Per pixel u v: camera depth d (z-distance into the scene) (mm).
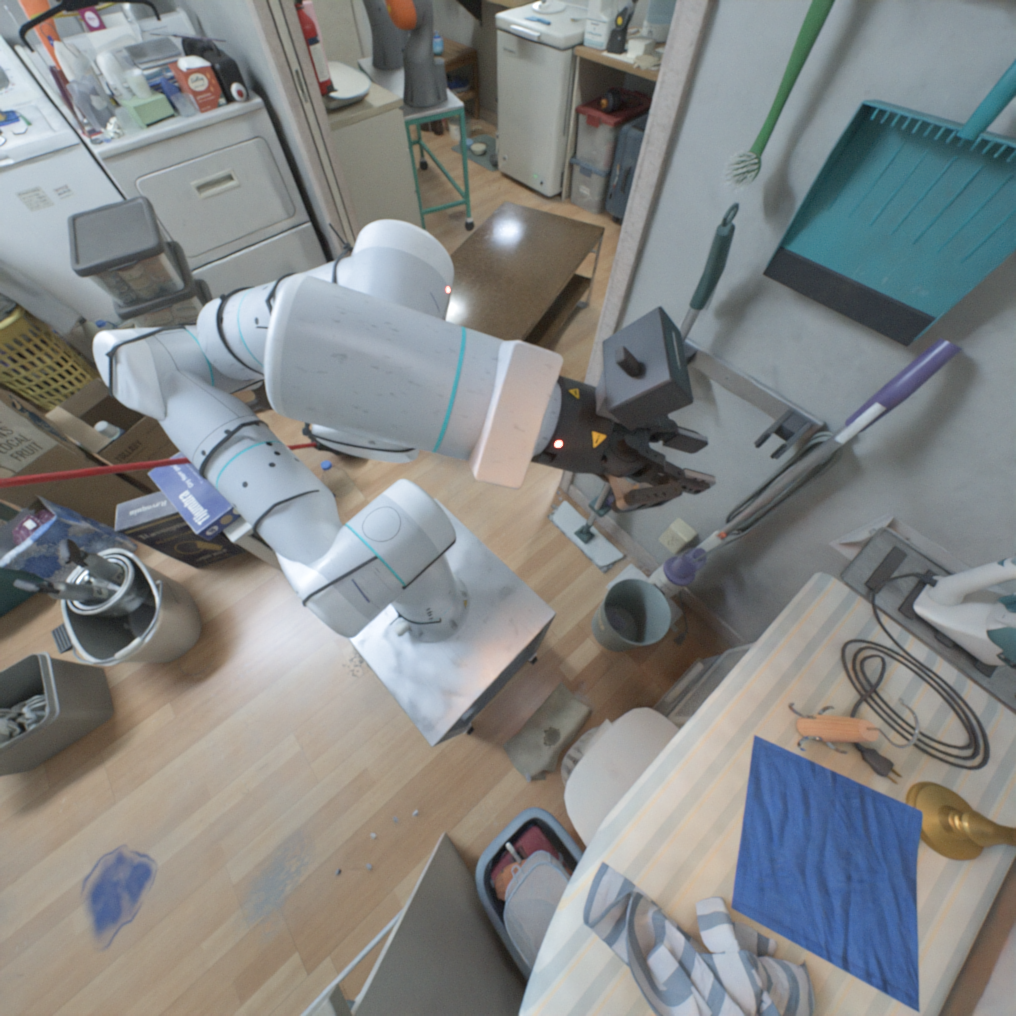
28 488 1448
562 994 491
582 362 2235
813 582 732
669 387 246
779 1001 457
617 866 546
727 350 859
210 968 1149
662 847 554
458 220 2961
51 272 1976
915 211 527
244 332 447
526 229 2089
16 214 1789
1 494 1390
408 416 270
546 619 852
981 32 431
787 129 590
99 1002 1124
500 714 1429
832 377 734
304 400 258
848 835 551
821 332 706
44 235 1882
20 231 1828
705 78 628
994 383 577
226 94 1770
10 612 1664
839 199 573
